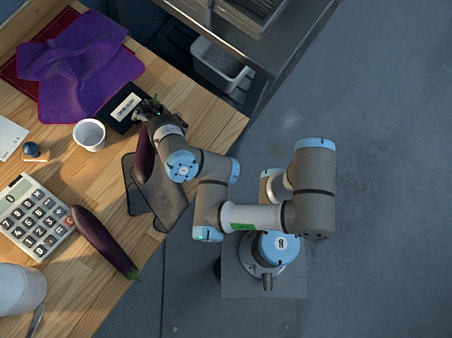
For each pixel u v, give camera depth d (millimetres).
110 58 1170
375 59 2229
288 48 1169
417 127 2147
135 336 1738
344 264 1915
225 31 1161
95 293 1016
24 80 1136
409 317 1886
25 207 1030
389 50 2253
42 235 1020
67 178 1082
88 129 1094
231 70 1853
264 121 2062
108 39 1175
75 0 1222
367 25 2280
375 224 1983
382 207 2010
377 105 2157
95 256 1038
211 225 872
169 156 859
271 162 2008
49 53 1126
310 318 1834
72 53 1143
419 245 1980
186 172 866
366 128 2114
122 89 1147
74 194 1073
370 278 1911
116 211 1073
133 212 1070
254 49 1156
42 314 991
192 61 1861
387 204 2017
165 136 919
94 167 1097
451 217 2035
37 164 1083
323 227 770
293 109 2098
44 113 1116
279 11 1198
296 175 818
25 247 1012
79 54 1152
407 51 2263
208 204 885
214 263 1835
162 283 1802
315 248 1919
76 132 1053
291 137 2055
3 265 848
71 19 1200
